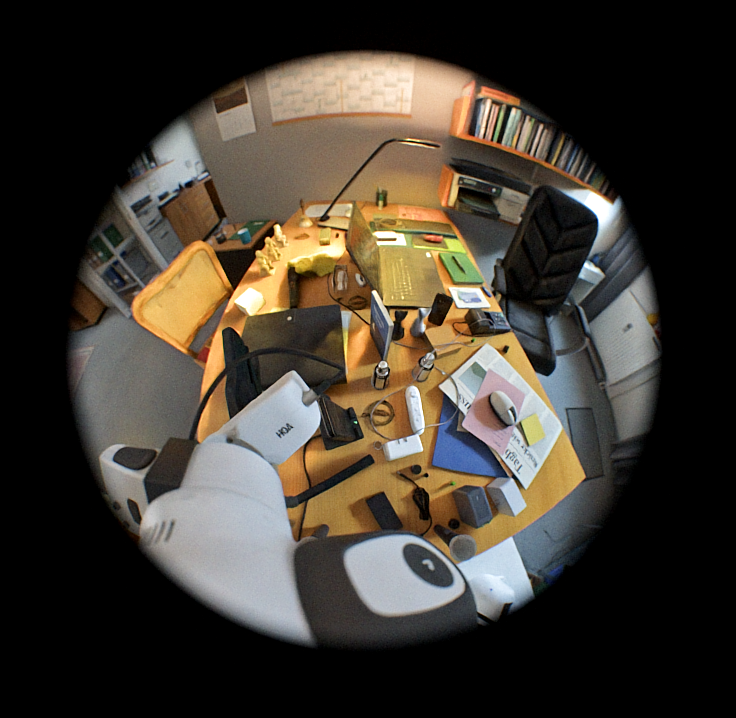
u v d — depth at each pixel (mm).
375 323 549
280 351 142
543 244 823
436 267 799
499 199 819
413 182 1075
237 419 140
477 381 533
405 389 548
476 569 348
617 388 1096
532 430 446
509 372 546
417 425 476
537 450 420
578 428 1091
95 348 1499
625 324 991
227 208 1335
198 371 1373
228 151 914
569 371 1359
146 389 1266
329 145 925
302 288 751
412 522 377
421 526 370
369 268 638
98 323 1733
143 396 1230
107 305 1852
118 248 1063
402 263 804
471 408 493
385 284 735
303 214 980
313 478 431
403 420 505
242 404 240
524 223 816
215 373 567
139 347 1497
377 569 57
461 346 577
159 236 1565
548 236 785
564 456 417
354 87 604
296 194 1243
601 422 1089
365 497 410
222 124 730
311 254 871
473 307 632
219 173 1054
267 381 483
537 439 431
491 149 760
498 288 859
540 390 532
